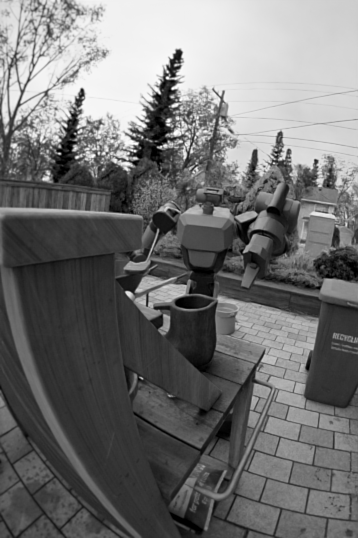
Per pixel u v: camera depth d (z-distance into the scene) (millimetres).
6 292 72
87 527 352
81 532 321
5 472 345
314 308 3419
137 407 339
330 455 1044
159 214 931
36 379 76
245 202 5662
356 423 1320
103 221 102
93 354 115
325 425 1302
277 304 3576
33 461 485
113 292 130
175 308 458
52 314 86
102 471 109
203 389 344
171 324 471
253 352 633
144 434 285
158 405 361
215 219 962
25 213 59
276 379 1792
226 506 674
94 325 116
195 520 434
